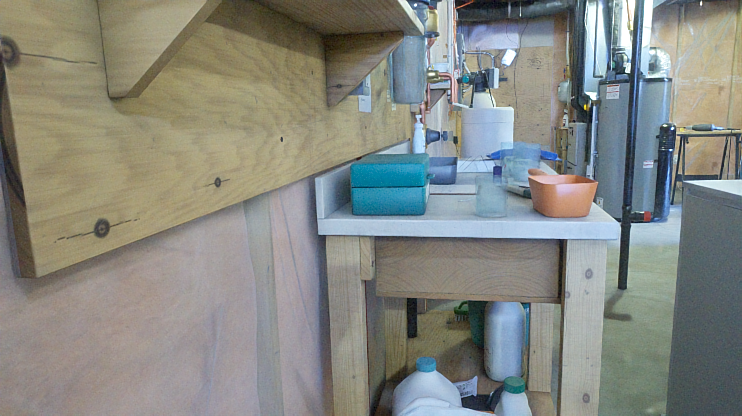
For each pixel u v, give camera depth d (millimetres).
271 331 797
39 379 387
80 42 386
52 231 362
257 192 696
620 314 2636
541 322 1491
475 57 6641
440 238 962
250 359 753
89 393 442
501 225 876
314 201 997
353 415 1026
